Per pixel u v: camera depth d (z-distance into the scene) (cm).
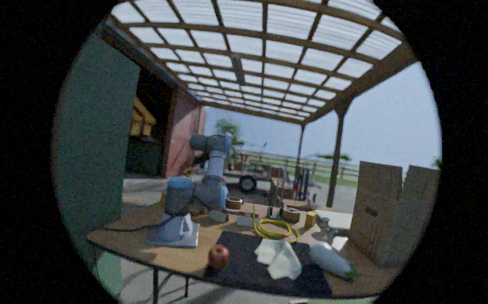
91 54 59.7
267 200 408.1
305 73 306.2
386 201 56.9
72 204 60.7
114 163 84.7
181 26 222.9
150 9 205.0
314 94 380.2
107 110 75.5
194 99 607.0
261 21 200.6
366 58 201.9
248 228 77.8
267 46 251.9
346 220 95.2
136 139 719.4
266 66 317.7
